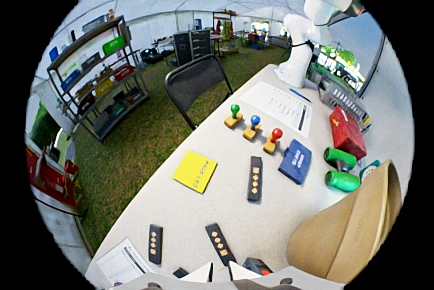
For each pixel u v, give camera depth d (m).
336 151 0.211
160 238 0.146
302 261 0.058
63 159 0.821
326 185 0.199
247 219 0.181
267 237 0.154
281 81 0.499
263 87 0.445
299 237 0.111
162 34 3.163
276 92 0.427
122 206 0.703
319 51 1.642
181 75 0.483
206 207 0.198
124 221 0.155
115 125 1.328
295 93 0.438
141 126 1.305
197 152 0.270
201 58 0.517
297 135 0.297
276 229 0.161
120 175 0.902
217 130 0.308
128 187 0.840
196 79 0.563
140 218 0.169
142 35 2.502
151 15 2.063
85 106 0.715
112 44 0.635
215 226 0.165
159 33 3.017
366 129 0.202
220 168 0.247
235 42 5.021
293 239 0.125
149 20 2.207
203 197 0.210
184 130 1.249
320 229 0.075
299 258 0.069
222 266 0.120
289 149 0.252
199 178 0.227
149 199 0.199
